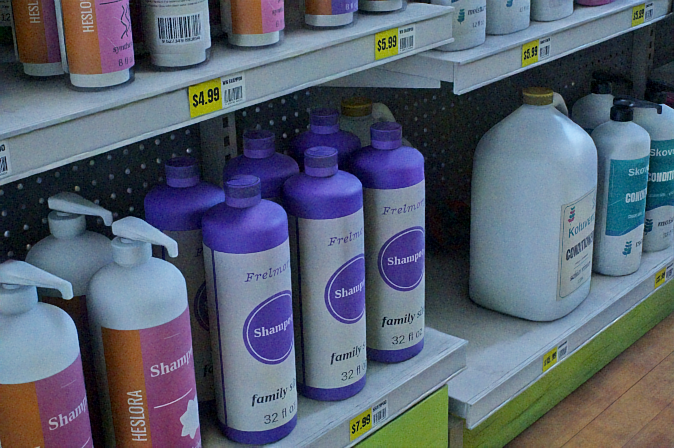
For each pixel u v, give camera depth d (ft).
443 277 5.257
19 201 4.077
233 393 3.391
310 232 3.449
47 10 2.804
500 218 4.714
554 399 5.018
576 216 4.677
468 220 5.489
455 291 5.111
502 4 4.053
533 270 4.709
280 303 3.311
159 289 2.948
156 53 2.913
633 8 4.623
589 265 4.925
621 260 5.175
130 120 2.725
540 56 4.136
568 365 5.044
